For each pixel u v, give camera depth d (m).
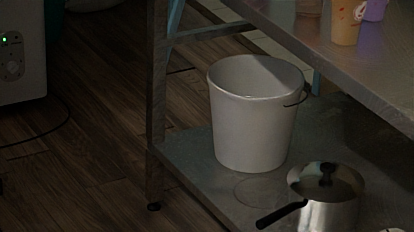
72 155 2.989
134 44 3.682
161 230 2.725
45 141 3.037
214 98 2.548
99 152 3.022
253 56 2.698
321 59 1.969
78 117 3.183
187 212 2.812
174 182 2.934
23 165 2.912
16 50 3.028
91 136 3.095
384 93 1.861
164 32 2.549
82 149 3.025
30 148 2.994
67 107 3.218
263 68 2.714
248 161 2.602
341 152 2.776
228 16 4.004
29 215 2.708
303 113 2.941
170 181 2.936
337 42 2.018
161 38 2.552
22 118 3.135
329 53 1.980
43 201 2.772
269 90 2.734
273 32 2.085
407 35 2.104
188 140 2.729
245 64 2.702
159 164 2.731
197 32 2.623
